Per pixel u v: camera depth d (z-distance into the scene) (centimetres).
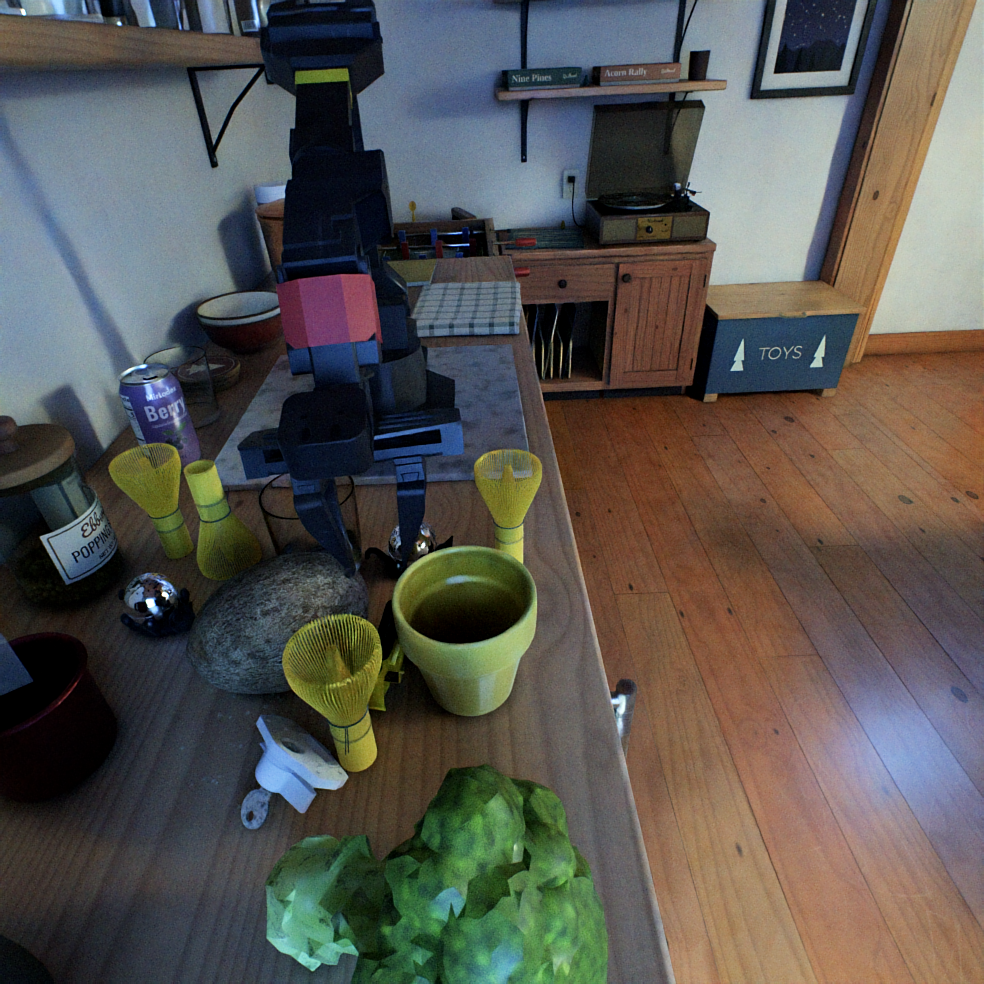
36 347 71.0
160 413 72.0
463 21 240.6
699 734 147.4
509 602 47.7
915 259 294.1
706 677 160.7
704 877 122.1
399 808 41.3
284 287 37.6
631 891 36.6
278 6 55.7
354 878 31.4
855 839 126.7
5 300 66.7
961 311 308.6
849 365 309.8
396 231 222.2
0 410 65.3
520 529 57.6
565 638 52.6
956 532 203.3
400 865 25.1
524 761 43.6
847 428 260.5
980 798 132.4
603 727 45.6
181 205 107.9
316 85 49.4
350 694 40.0
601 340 282.9
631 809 40.6
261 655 43.8
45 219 73.4
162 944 35.4
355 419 33.2
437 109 256.9
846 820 129.8
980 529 204.0
